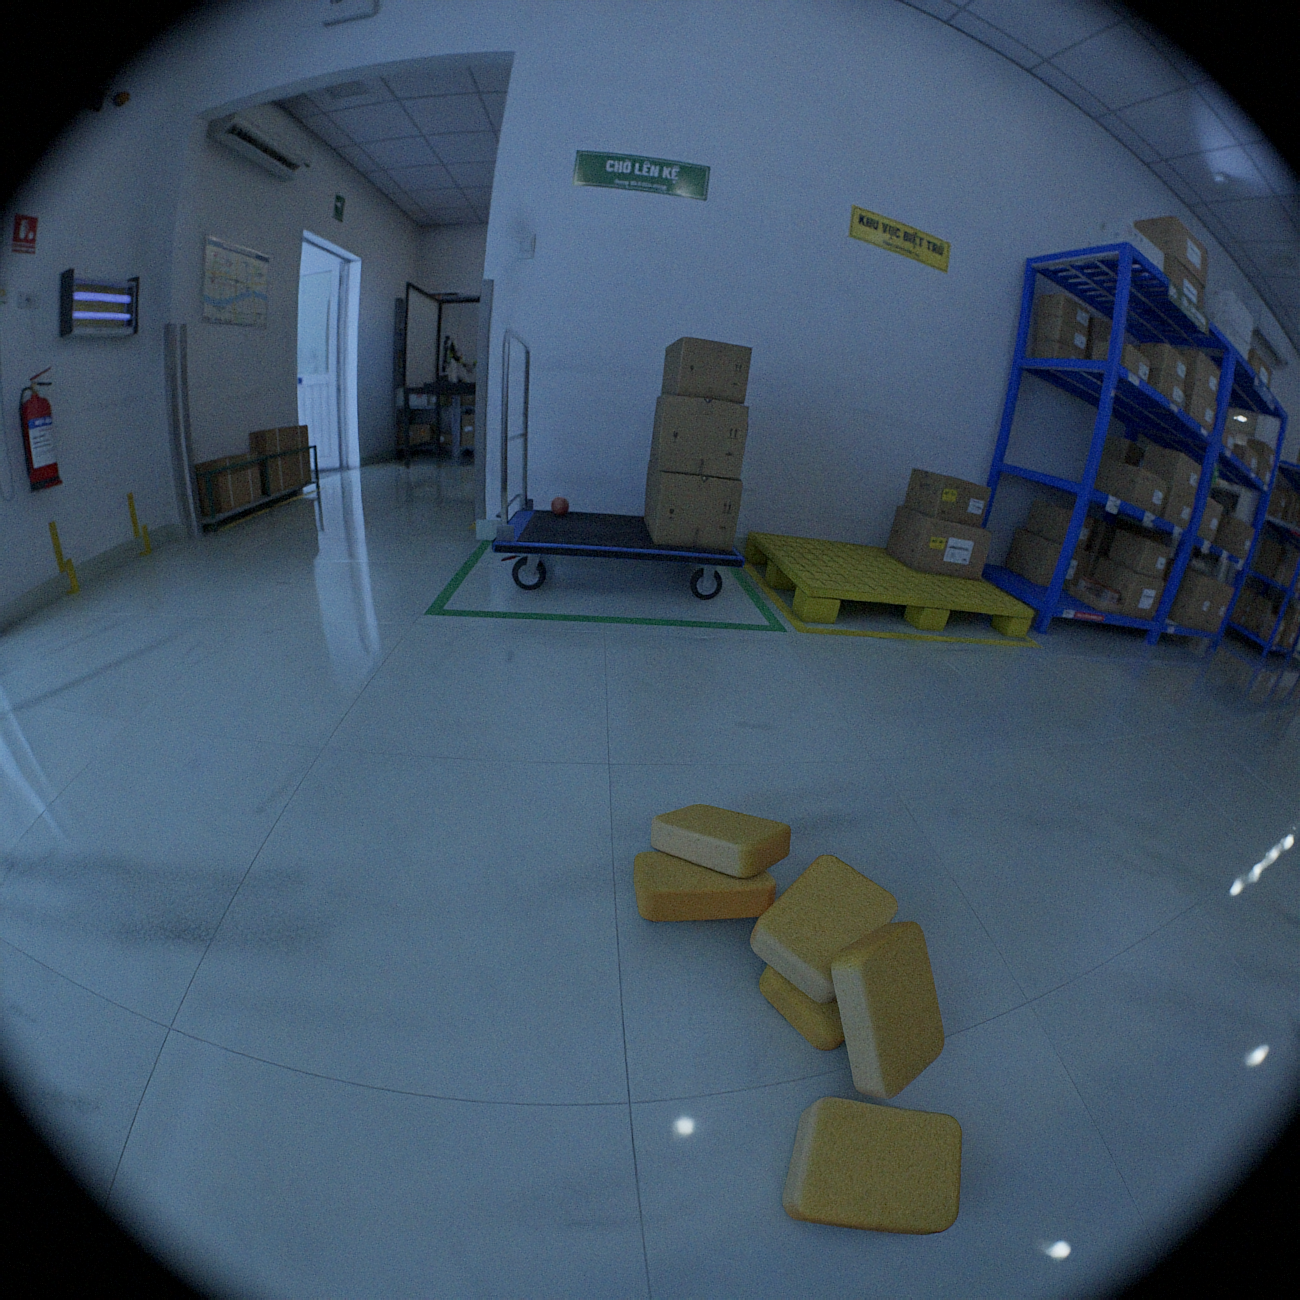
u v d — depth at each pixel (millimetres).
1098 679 1597
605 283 1793
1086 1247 174
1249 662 2377
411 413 5507
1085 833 819
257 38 791
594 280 1782
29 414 824
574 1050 461
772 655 1453
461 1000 492
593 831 782
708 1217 298
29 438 859
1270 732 1307
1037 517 2328
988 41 1098
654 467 1764
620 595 1759
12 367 711
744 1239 275
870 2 1075
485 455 2076
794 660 1439
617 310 1855
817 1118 365
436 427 5067
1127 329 1894
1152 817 852
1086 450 2348
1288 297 1439
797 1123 393
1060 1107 348
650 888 581
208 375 2009
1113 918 611
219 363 2077
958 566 2115
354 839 678
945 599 1762
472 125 2399
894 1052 404
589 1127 380
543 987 529
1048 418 2239
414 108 2036
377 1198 259
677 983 556
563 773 900
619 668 1283
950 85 1312
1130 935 571
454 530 2363
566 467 2152
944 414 2200
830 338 1991
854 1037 424
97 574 1442
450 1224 257
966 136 1464
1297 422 2291
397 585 1638
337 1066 374
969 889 706
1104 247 1269
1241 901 566
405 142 2485
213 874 539
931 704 1282
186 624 1191
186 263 1387
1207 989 424
